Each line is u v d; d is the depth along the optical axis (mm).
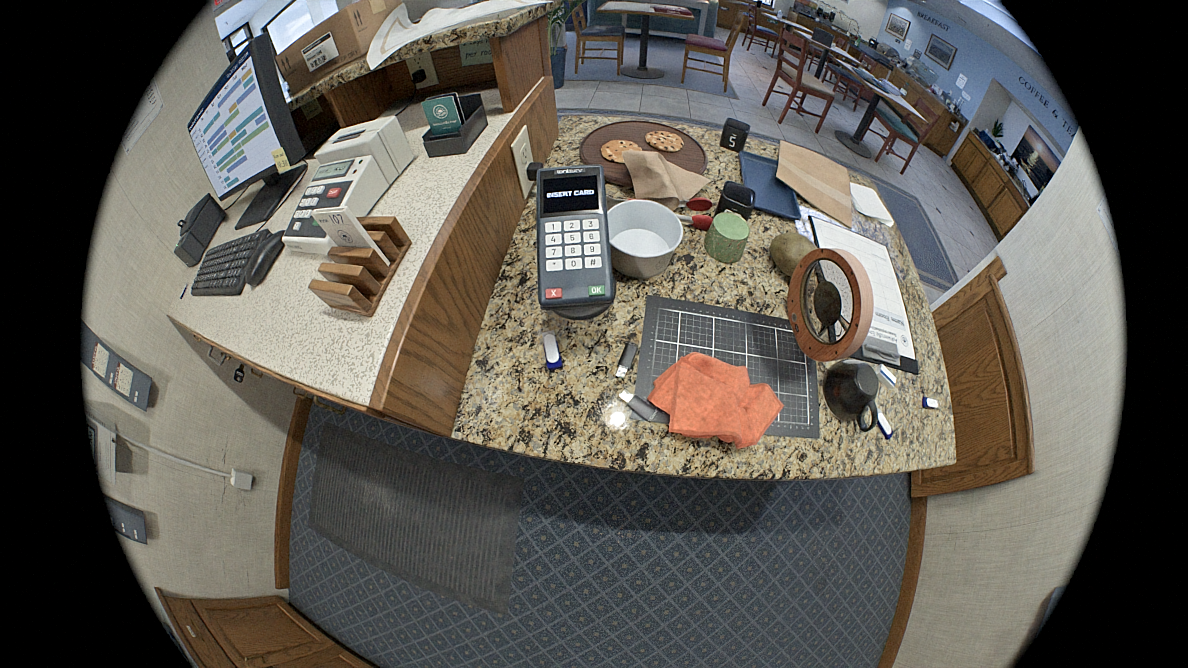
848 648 663
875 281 481
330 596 763
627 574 916
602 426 389
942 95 1876
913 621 551
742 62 2928
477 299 420
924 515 810
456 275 353
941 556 605
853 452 361
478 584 880
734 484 1038
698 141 645
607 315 451
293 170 433
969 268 1563
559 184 339
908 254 528
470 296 398
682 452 374
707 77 2503
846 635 700
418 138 425
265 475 798
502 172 418
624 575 915
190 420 424
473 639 782
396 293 289
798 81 1684
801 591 836
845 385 360
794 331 434
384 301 286
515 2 354
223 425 599
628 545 960
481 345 433
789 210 549
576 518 1001
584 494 1036
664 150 591
